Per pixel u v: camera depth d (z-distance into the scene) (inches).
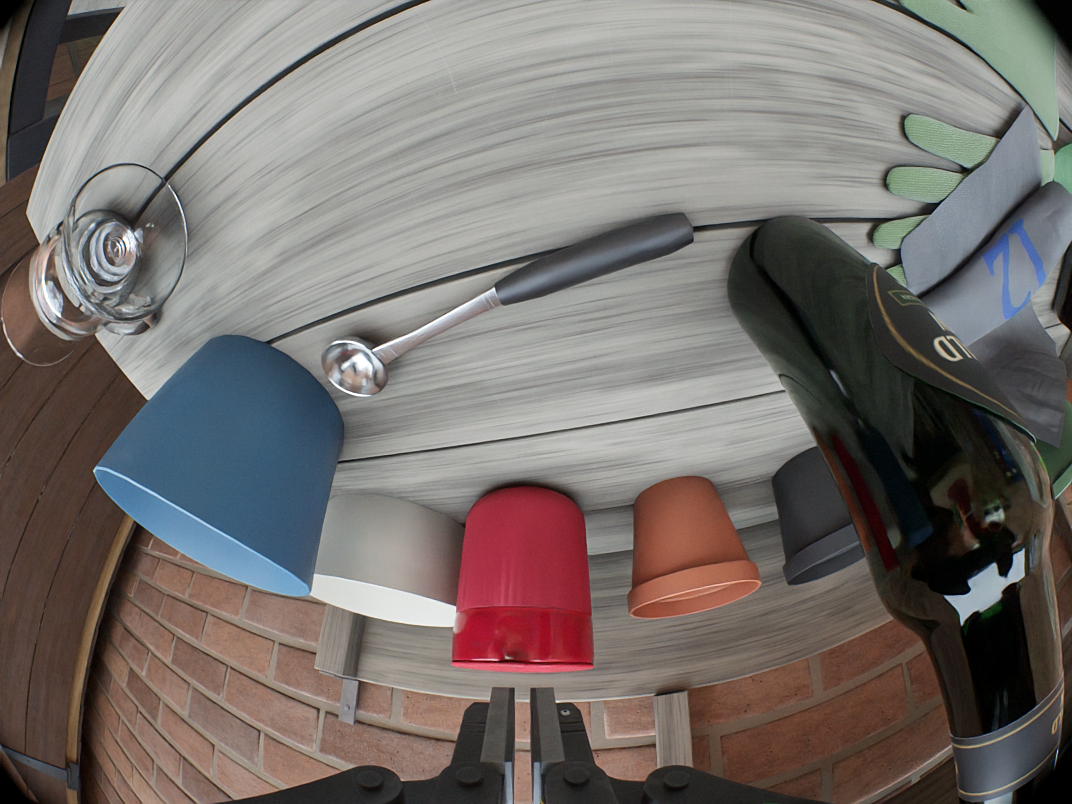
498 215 4.76
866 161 3.35
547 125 3.82
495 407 7.61
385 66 3.12
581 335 6.27
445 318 5.48
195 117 2.93
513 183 4.42
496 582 7.48
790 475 8.86
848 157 3.41
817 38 2.21
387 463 9.23
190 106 2.76
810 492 7.95
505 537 8.24
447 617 12.62
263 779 8.18
